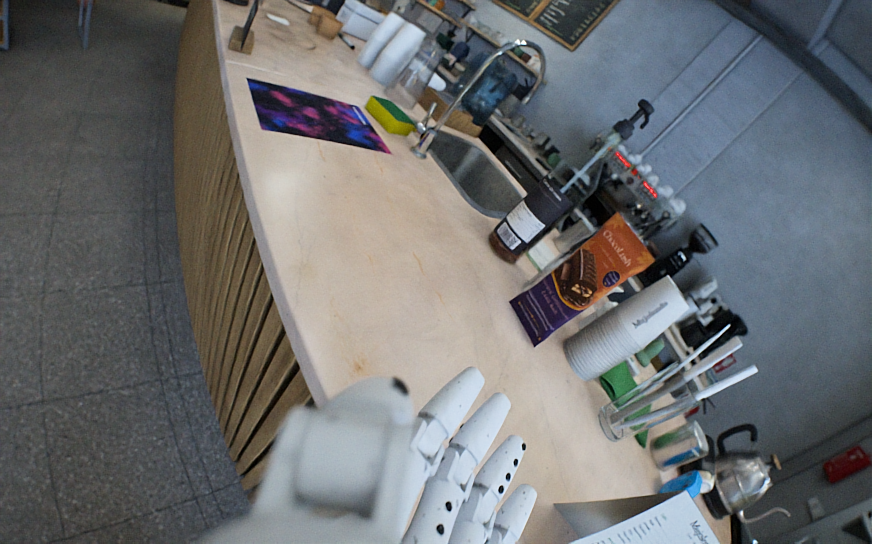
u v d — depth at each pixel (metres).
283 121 0.417
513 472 0.119
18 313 0.592
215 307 0.627
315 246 0.314
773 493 1.276
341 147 0.466
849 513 0.728
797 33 1.071
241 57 0.469
